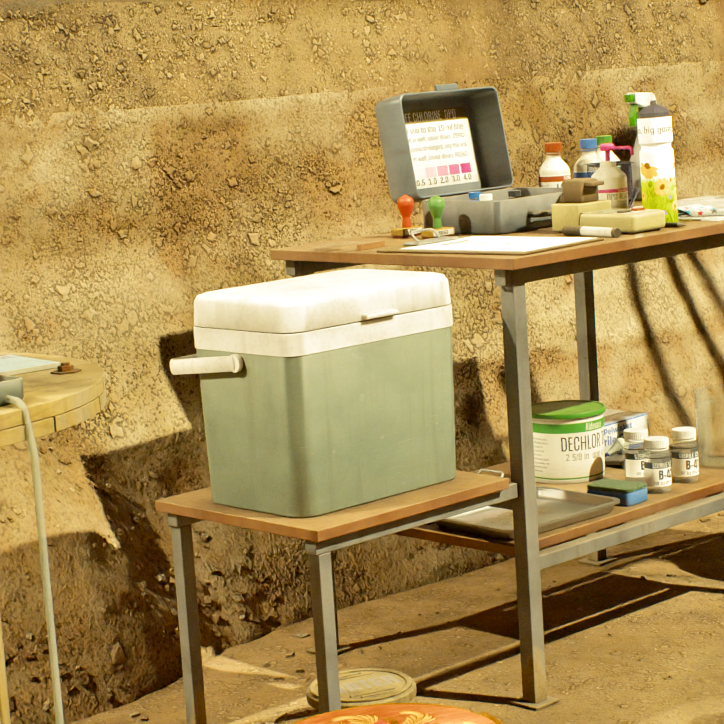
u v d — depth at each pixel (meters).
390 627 3.929
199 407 4.167
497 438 4.586
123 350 4.126
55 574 3.626
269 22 4.472
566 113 5.058
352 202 4.579
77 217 4.119
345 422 3.142
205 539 4.004
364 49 4.633
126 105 4.176
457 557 4.312
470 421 4.566
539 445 3.847
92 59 4.103
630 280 5.073
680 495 3.685
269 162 4.460
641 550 4.392
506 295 3.310
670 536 4.498
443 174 3.942
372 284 3.190
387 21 4.695
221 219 4.385
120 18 4.154
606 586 4.121
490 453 4.538
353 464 3.161
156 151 4.259
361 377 3.157
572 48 5.109
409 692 3.317
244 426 3.166
